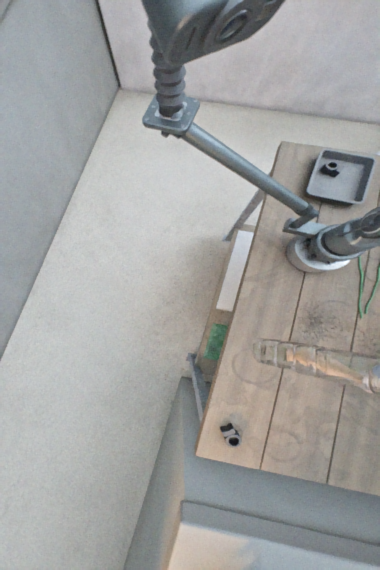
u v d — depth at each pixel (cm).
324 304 52.0
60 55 104.1
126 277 135.6
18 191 104.9
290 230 46.6
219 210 142.1
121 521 113.4
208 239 138.8
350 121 151.5
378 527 47.7
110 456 118.7
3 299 116.4
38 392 125.1
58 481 117.1
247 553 38.9
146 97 158.3
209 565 38.7
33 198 115.0
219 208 142.3
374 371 19.7
